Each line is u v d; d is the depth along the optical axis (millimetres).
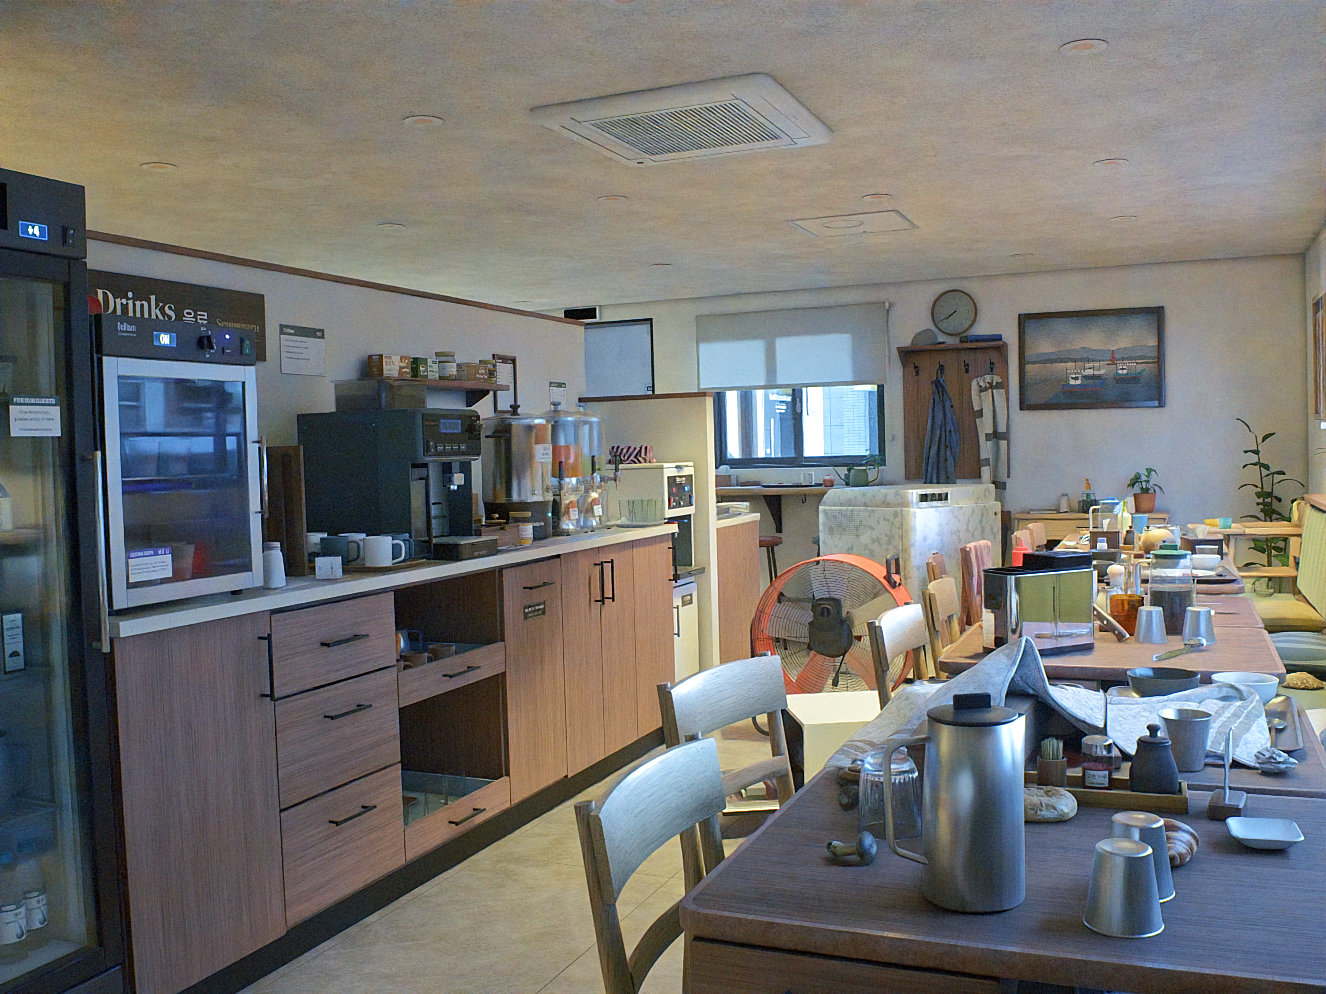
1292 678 3496
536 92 3283
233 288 3471
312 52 2886
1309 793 1560
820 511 6412
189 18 2622
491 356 4794
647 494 4994
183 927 2478
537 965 2818
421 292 4340
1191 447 6764
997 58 3076
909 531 5950
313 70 3022
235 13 2606
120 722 2340
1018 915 1191
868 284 7454
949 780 1205
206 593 2594
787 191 4668
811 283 7356
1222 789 1603
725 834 3757
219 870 2579
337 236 5330
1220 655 2560
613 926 1393
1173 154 4157
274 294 3632
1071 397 7003
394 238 5429
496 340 4830
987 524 6257
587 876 1398
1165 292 6780
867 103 3473
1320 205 5117
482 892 3306
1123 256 6515
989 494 6331
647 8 2672
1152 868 1139
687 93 3249
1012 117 3650
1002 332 7149
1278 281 6544
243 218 4853
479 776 3756
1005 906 1198
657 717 4780
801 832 1478
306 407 3765
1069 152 4112
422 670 3299
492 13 2673
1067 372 7006
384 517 3452
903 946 1145
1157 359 6807
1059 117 3657
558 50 2940
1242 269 6614
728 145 3814
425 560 3337
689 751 1688
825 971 1175
